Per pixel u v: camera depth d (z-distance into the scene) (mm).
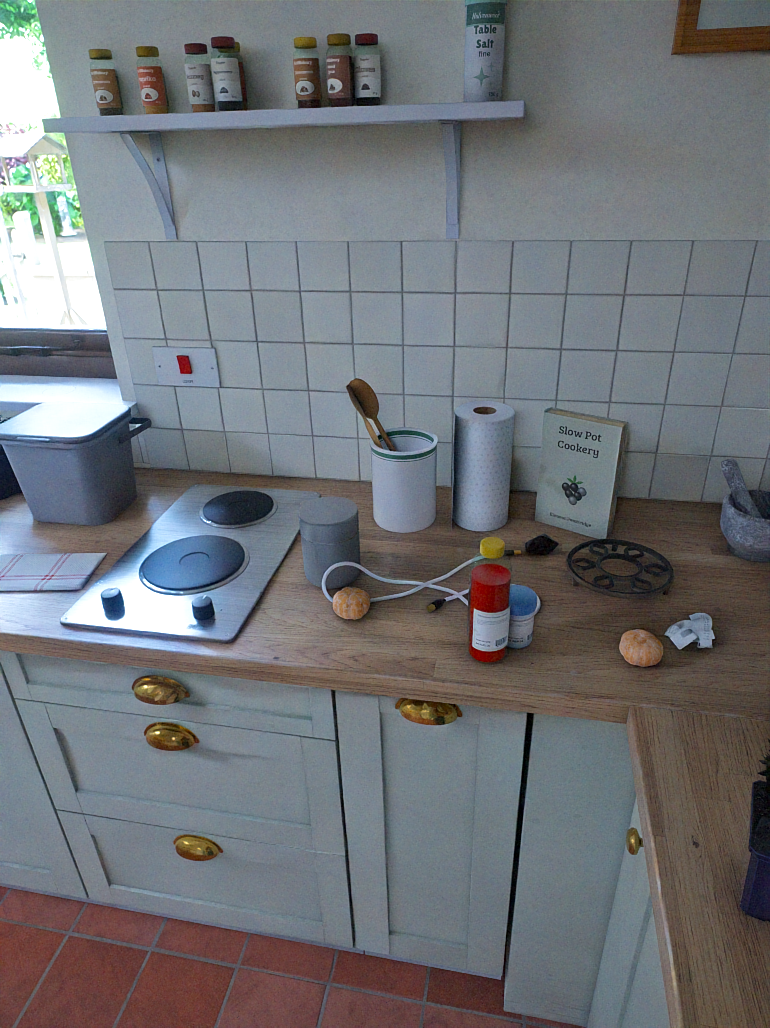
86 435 1290
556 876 1186
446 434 1453
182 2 1179
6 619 1124
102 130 1147
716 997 608
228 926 1575
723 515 1224
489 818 1144
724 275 1212
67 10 1218
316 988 1465
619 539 1297
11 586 1197
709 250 1198
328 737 1126
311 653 1030
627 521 1356
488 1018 1406
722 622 1070
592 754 1038
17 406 1593
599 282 1256
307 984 1472
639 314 1269
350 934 1384
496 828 1153
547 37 1106
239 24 1178
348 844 1248
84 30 1228
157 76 1198
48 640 1081
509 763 1076
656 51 1088
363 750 1125
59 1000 1457
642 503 1420
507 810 1127
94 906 1635
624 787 1058
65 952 1544
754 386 1290
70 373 1738
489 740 1061
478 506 1309
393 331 1371
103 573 1239
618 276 1245
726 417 1327
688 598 1128
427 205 1257
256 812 1268
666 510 1392
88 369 1723
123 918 1609
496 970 1347
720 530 1317
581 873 1170
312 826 1243
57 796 1350
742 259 1195
